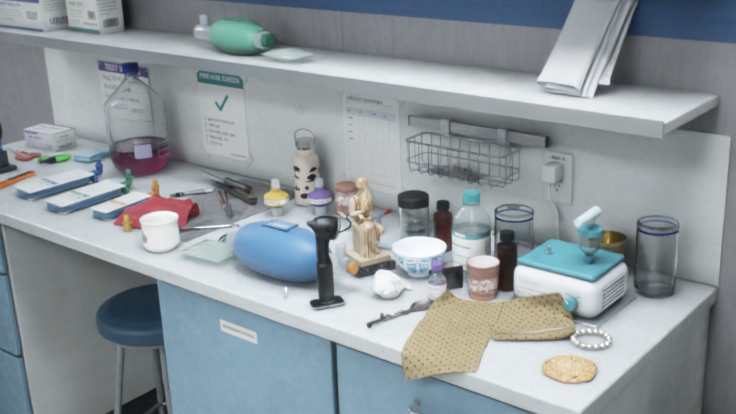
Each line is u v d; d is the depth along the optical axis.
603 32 1.965
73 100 3.371
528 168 2.264
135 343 2.679
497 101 1.947
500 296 2.042
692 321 1.960
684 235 2.062
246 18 2.518
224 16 2.783
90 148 3.260
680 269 2.090
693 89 1.969
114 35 2.914
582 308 1.899
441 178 2.436
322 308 2.009
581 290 1.890
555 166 2.166
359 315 1.980
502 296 2.041
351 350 1.953
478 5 2.236
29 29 3.067
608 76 1.943
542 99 1.948
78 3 2.965
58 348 2.986
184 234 2.455
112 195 2.734
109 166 3.052
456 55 2.312
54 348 2.974
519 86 2.066
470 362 1.774
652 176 2.071
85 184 2.872
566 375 1.699
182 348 2.329
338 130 2.614
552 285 1.929
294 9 2.603
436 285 1.993
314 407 2.076
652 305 1.975
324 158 2.677
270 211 2.598
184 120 3.017
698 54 1.942
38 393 2.959
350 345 1.919
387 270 2.184
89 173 2.890
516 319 1.932
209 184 2.840
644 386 1.844
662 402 1.937
